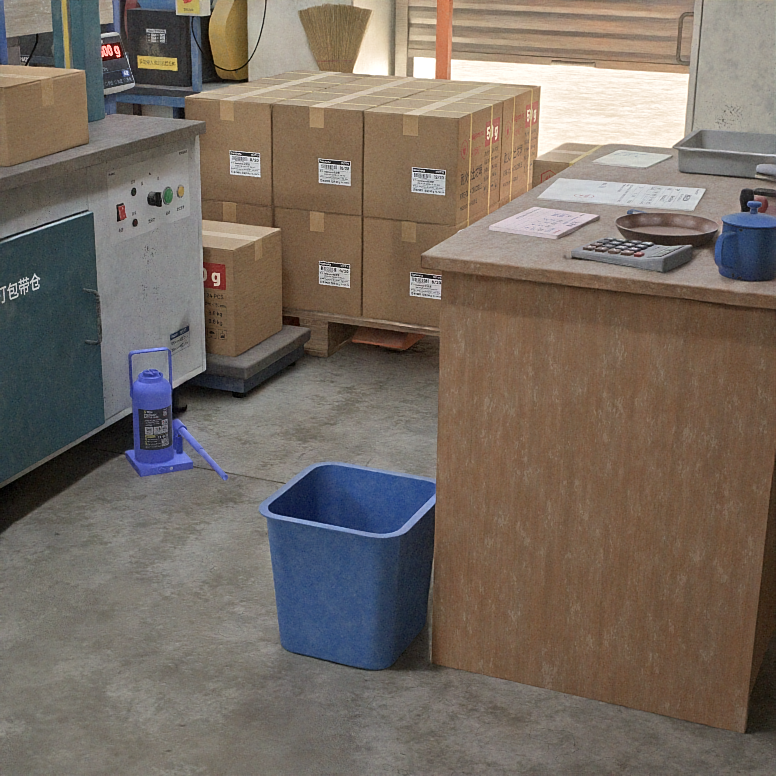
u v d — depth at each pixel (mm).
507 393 2389
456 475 2473
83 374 3279
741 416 2245
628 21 5744
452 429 2449
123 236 3380
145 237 3470
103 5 4180
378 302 4186
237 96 4252
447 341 2404
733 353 2220
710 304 2211
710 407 2260
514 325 2348
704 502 2311
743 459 2264
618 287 2239
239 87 4440
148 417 3392
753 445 2251
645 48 5750
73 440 3279
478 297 2358
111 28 4247
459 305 2375
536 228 2508
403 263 4118
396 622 2566
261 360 3936
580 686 2503
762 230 2186
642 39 5745
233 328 3906
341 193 4129
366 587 2514
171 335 3648
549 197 2778
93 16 3515
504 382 2385
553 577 2459
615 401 2319
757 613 2334
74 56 3513
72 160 3117
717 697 2406
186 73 5958
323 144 4104
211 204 4307
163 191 3514
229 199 4276
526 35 5921
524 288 2322
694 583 2360
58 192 3120
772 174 2812
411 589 2608
